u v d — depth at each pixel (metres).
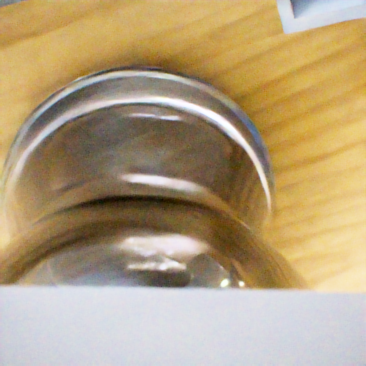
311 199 0.258
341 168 0.254
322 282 0.272
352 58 0.239
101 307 0.056
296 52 0.237
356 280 0.272
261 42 0.235
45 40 0.233
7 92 0.239
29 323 0.053
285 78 0.240
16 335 0.051
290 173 0.254
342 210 0.260
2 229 0.259
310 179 0.255
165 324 0.053
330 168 0.254
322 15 0.183
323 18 0.184
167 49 0.235
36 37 0.232
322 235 0.264
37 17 0.230
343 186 0.257
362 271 0.271
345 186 0.257
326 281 0.272
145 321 0.053
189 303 0.057
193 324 0.053
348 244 0.266
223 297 0.058
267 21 0.233
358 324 0.053
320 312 0.055
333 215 0.261
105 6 0.229
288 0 0.182
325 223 0.262
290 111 0.245
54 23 0.231
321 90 0.243
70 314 0.054
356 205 0.260
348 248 0.267
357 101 0.244
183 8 0.230
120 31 0.232
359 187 0.257
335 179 0.256
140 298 0.057
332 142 0.250
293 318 0.054
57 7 0.229
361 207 0.260
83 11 0.230
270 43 0.236
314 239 0.265
